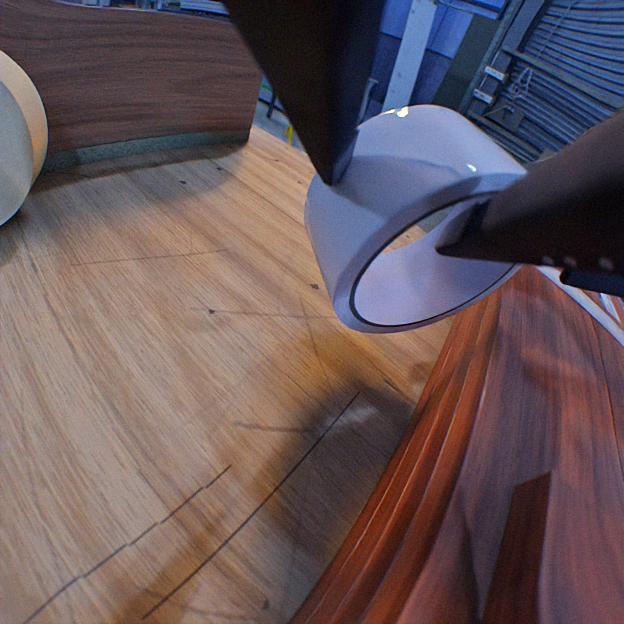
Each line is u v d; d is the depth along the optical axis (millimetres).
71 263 185
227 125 381
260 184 339
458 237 95
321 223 130
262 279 230
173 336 173
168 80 278
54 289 168
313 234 142
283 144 464
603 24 2275
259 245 258
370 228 102
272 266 244
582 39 2385
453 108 3858
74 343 150
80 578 84
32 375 131
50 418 122
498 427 104
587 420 123
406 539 84
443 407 144
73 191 237
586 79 2495
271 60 57
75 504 103
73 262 186
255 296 215
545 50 2675
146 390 147
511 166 90
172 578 96
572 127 2864
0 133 135
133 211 241
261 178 351
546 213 53
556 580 51
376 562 87
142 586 91
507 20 2759
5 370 127
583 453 106
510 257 78
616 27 2236
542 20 2548
